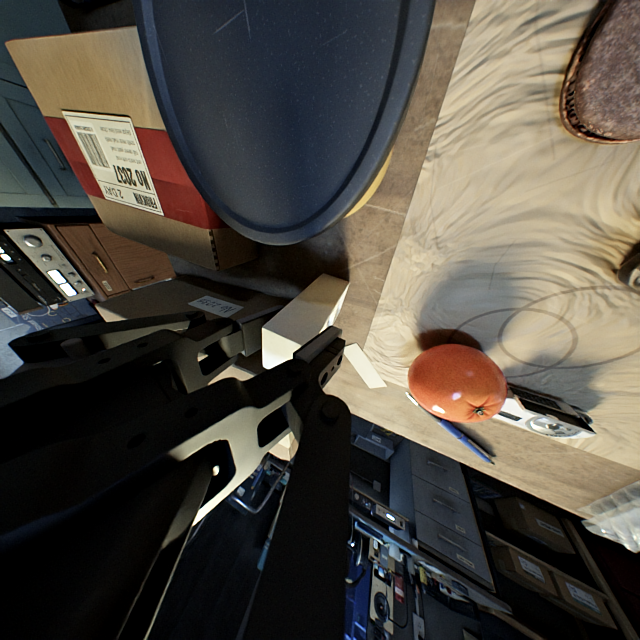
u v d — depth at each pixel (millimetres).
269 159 58
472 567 1009
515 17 68
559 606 1150
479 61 76
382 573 1140
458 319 135
